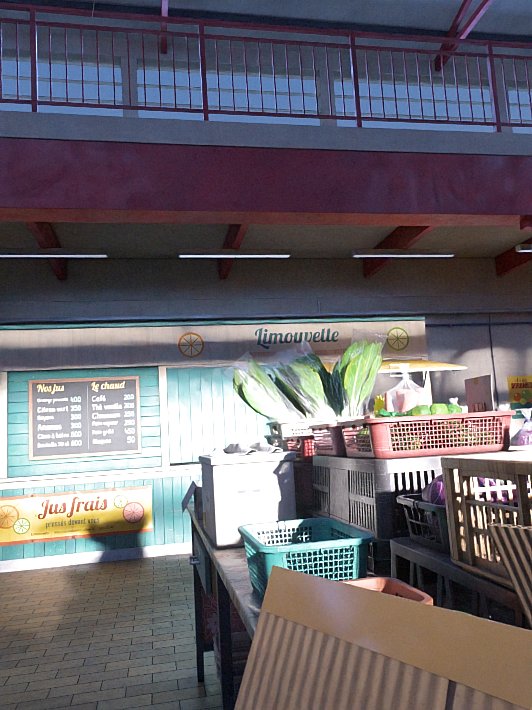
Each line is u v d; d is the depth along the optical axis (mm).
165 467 6264
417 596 876
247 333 6679
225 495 1714
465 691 210
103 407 6292
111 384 6342
